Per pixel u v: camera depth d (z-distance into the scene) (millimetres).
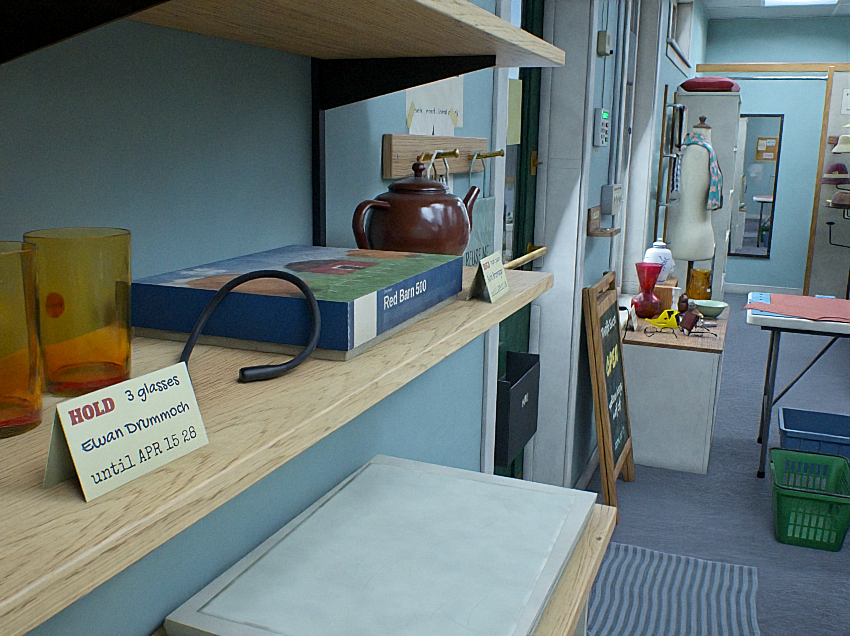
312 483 1146
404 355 668
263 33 787
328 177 1103
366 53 949
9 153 625
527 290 990
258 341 670
